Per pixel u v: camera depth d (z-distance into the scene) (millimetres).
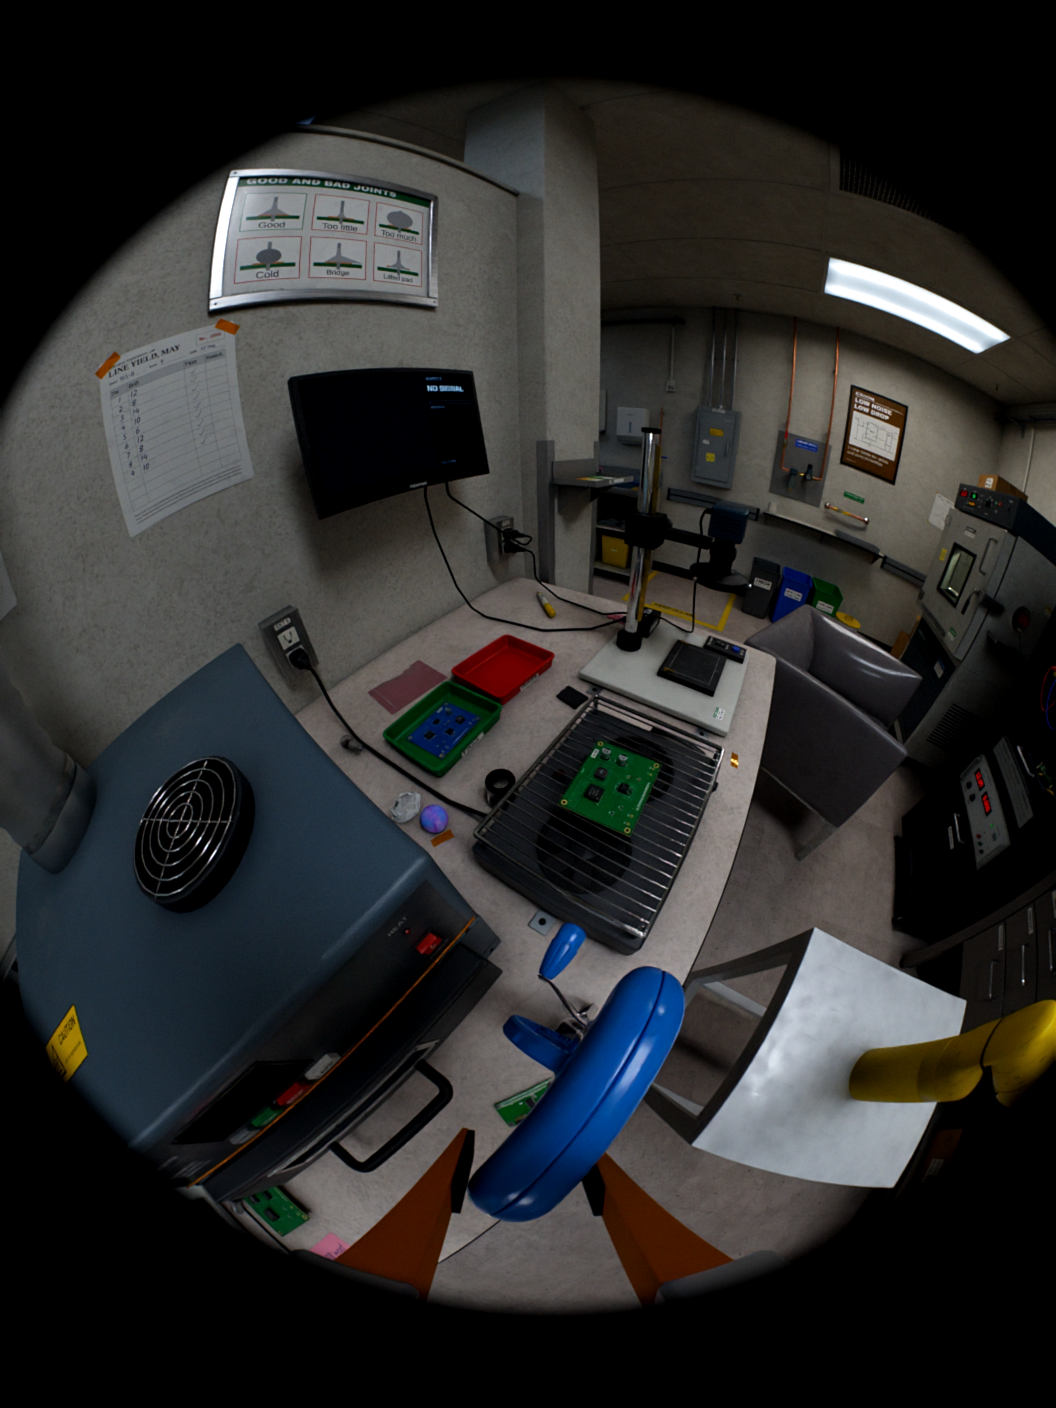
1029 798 345
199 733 185
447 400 459
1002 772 519
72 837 75
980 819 569
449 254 314
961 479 1108
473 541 820
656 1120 485
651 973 69
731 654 649
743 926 980
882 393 1202
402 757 497
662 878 308
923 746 1255
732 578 481
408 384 390
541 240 357
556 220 319
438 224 239
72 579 137
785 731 1045
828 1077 176
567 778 406
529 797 386
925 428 1115
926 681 1259
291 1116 66
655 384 2286
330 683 625
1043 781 312
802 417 1783
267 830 137
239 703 212
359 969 112
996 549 593
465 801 443
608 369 2386
